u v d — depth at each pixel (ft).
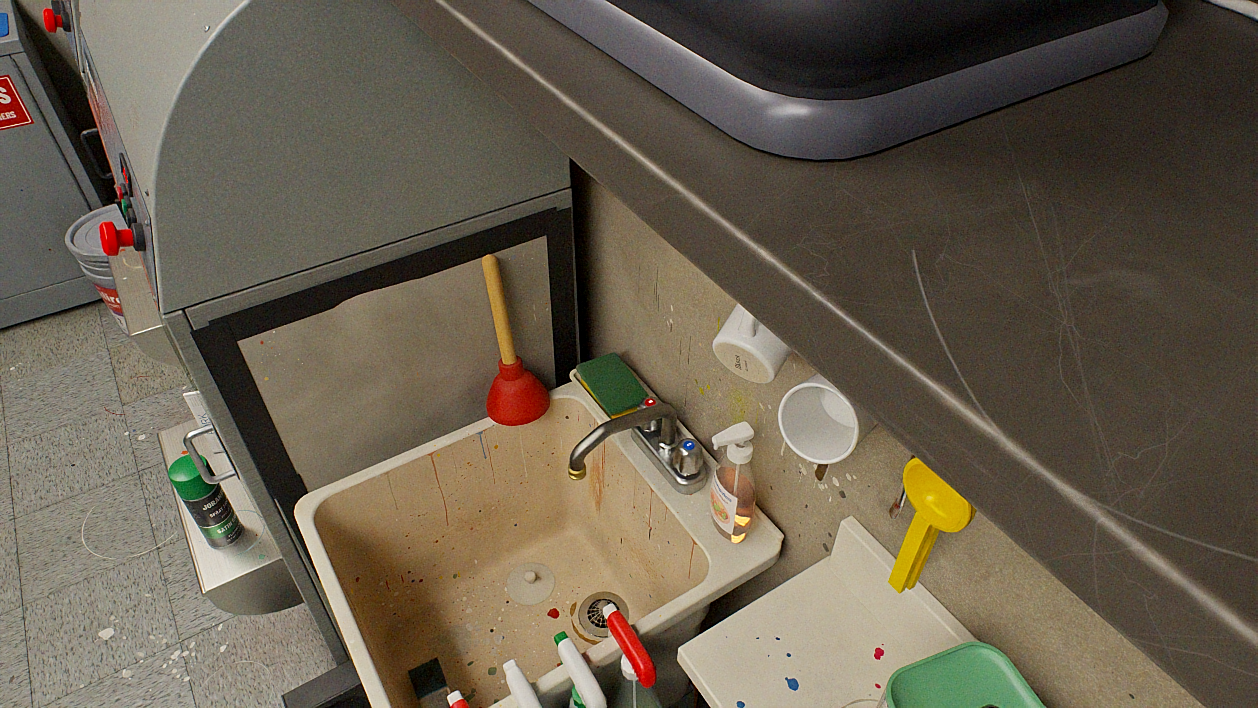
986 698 2.409
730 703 3.041
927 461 0.793
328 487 3.968
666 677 4.079
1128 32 1.229
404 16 3.058
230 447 3.765
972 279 0.869
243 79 2.880
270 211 3.214
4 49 7.479
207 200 3.056
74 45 4.848
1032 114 1.159
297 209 3.270
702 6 1.019
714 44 1.070
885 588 3.164
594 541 5.061
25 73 7.674
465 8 1.439
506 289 4.105
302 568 4.498
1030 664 2.715
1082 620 2.448
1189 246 0.920
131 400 8.192
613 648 3.373
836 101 1.007
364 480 4.018
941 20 0.957
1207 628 0.597
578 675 3.188
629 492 4.285
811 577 3.443
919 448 0.796
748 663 3.158
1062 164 1.054
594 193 4.244
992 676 2.460
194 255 3.150
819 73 0.985
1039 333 0.805
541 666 4.528
